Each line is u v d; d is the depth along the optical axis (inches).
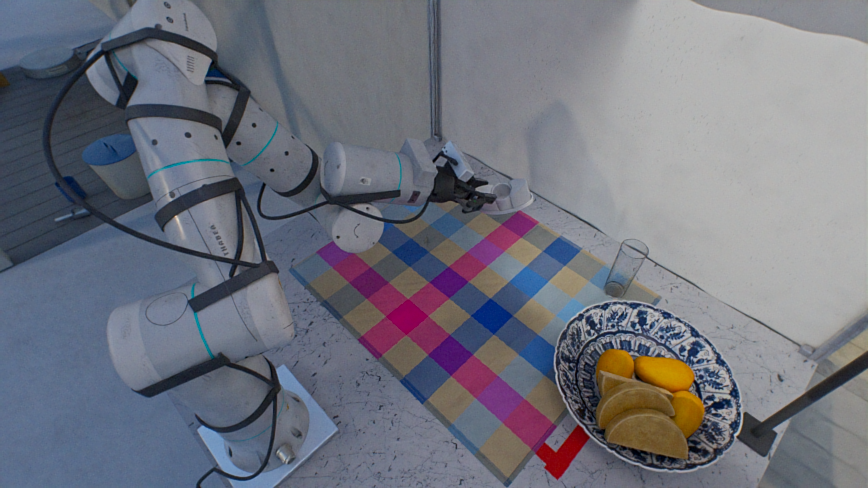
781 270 37.32
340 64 73.44
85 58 150.29
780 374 38.04
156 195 22.85
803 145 31.49
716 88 33.42
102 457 68.02
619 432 31.79
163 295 22.78
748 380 37.71
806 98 30.04
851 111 28.62
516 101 47.80
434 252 47.17
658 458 31.87
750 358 39.01
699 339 37.24
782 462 52.33
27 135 121.92
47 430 70.77
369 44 65.13
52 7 178.22
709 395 35.25
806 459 49.52
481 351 39.60
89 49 154.49
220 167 23.75
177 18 23.57
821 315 37.10
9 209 103.15
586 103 41.78
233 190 23.65
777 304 39.34
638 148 40.41
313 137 97.26
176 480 65.79
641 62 36.36
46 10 176.34
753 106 32.32
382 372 38.43
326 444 34.61
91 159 97.17
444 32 49.82
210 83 27.69
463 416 35.87
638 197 43.12
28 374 76.95
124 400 73.73
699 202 39.16
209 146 23.52
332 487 32.65
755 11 29.39
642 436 31.52
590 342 38.73
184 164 22.57
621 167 42.90
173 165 22.45
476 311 42.33
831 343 36.76
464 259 46.52
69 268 91.99
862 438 43.34
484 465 33.48
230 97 28.32
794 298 37.97
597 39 37.72
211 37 25.06
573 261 46.20
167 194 22.50
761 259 37.91
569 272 45.27
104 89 25.63
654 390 32.31
